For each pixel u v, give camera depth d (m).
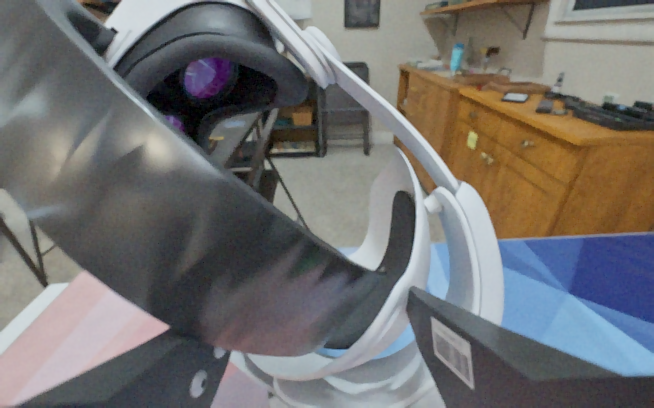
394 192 0.196
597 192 0.925
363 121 3.053
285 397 0.131
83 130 0.064
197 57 0.170
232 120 1.455
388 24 2.611
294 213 1.990
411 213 0.155
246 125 1.368
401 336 0.336
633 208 0.957
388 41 2.679
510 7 1.754
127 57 0.180
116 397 0.051
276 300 0.075
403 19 2.592
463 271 0.133
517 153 1.143
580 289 0.389
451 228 0.143
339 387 0.142
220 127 1.351
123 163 0.063
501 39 1.851
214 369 0.084
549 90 1.387
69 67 0.066
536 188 1.056
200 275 0.066
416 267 0.103
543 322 0.347
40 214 0.065
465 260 0.127
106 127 0.063
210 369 0.082
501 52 1.855
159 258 0.065
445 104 1.709
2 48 0.074
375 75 2.826
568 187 0.918
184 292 0.067
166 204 0.063
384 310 0.094
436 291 0.393
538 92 1.392
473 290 0.118
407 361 0.148
